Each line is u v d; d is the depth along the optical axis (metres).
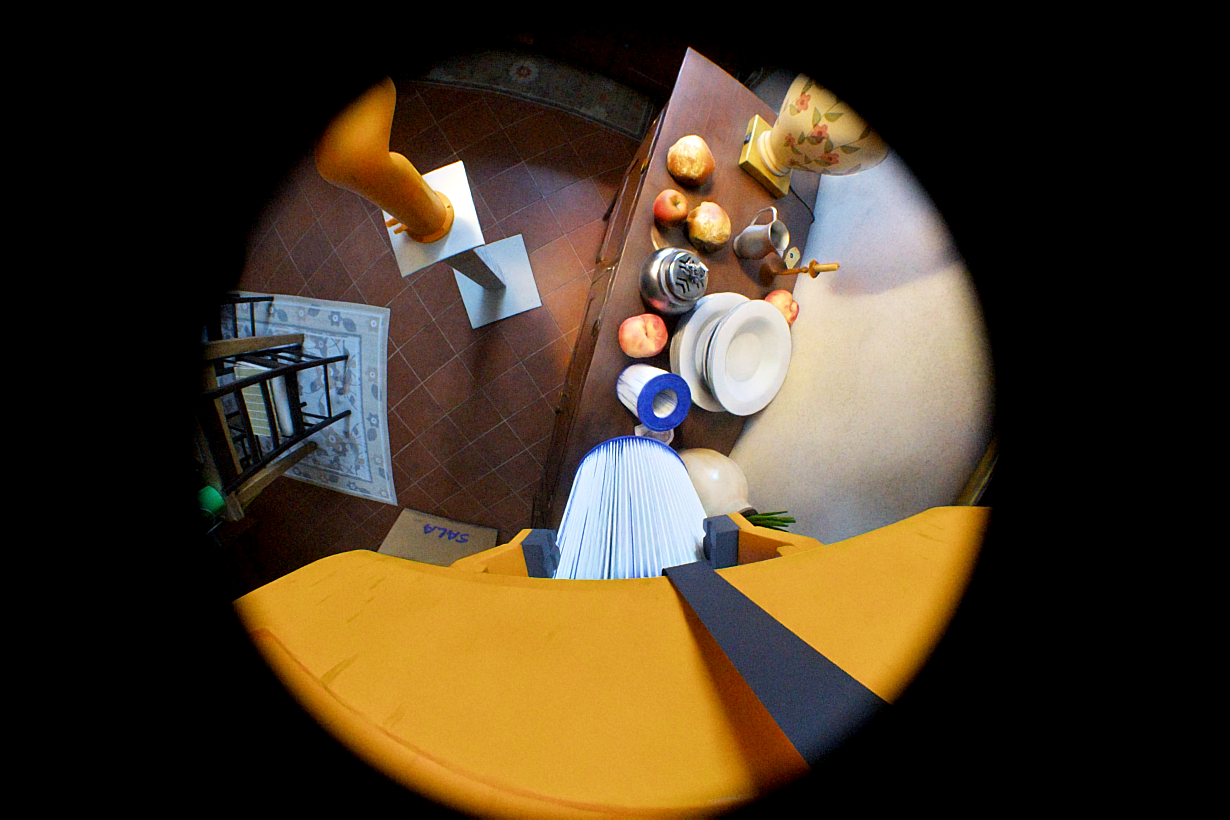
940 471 0.198
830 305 0.415
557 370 1.414
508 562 0.076
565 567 0.092
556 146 0.884
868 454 0.322
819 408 0.438
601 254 0.780
